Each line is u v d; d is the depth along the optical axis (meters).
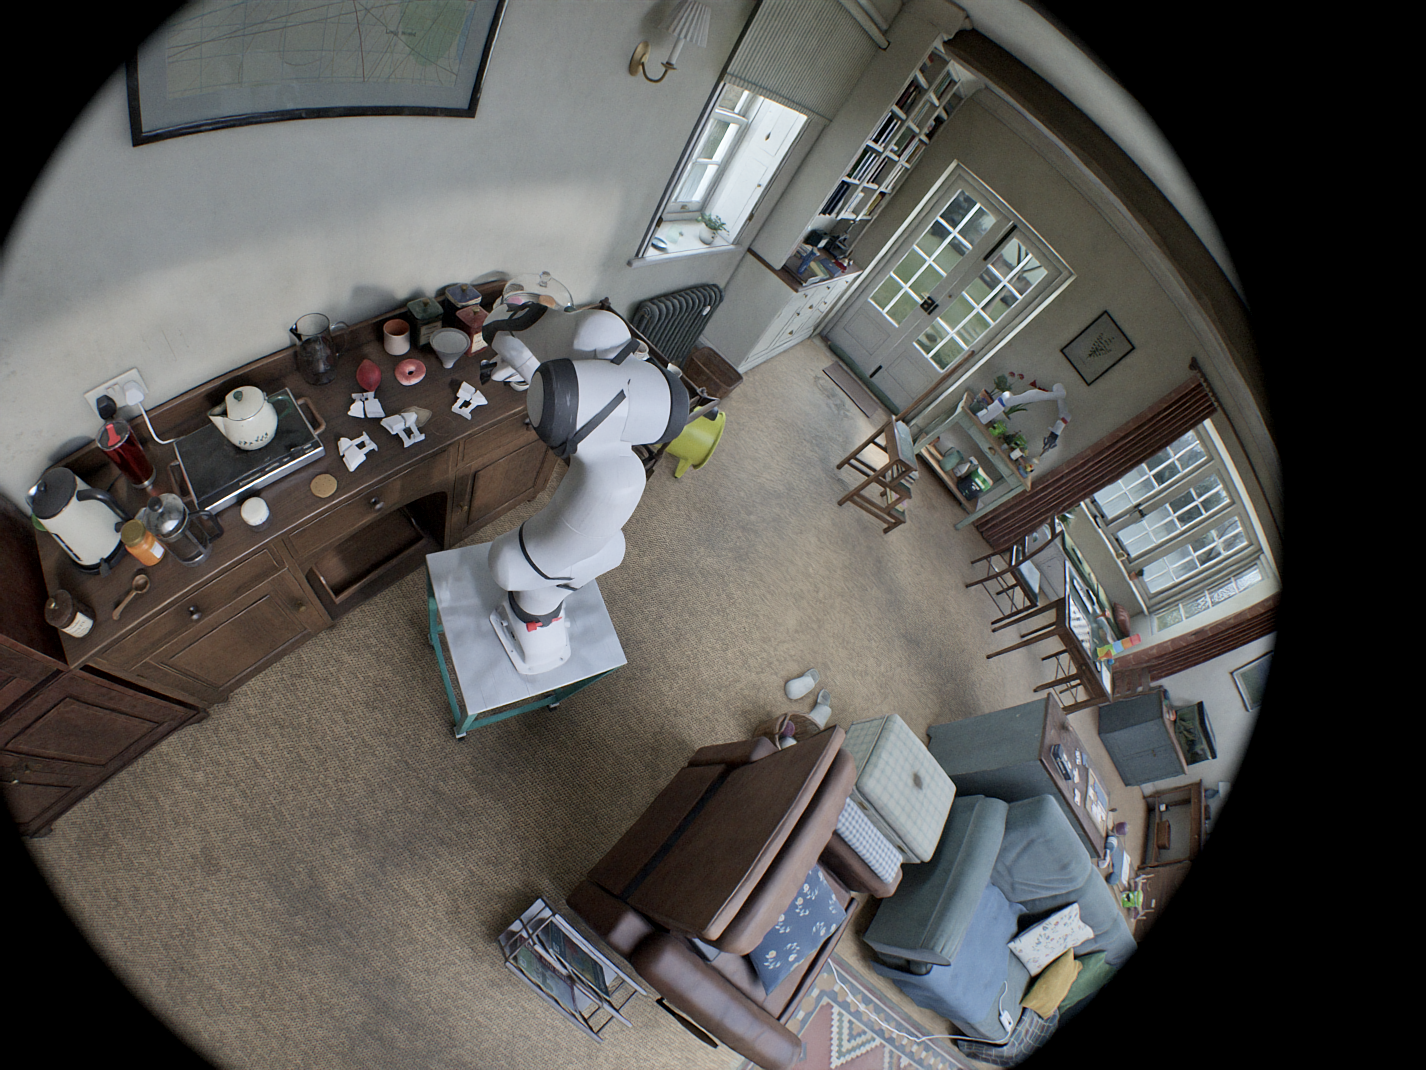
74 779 0.823
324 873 1.217
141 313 0.687
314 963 1.042
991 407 3.021
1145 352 2.157
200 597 0.863
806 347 4.079
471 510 1.741
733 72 1.218
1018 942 1.366
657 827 1.455
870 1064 1.302
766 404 3.337
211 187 0.624
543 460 1.882
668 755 1.869
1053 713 1.694
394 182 0.941
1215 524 2.498
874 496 3.312
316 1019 0.933
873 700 2.385
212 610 0.940
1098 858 1.467
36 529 0.660
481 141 1.005
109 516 0.700
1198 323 1.725
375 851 1.322
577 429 0.547
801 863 0.845
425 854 1.379
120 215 0.511
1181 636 2.527
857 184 2.389
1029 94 1.277
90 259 0.515
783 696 2.200
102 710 0.806
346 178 0.841
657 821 1.500
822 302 3.479
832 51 1.358
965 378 3.361
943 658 2.770
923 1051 1.368
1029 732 1.711
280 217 0.798
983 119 2.195
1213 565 2.624
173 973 0.799
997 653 2.876
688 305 2.424
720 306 3.077
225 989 0.858
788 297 2.707
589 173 1.362
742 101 1.926
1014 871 1.501
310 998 0.968
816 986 1.492
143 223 0.562
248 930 1.008
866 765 1.754
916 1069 1.302
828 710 2.156
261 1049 0.787
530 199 1.301
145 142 0.444
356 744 1.478
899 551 3.114
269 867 1.151
